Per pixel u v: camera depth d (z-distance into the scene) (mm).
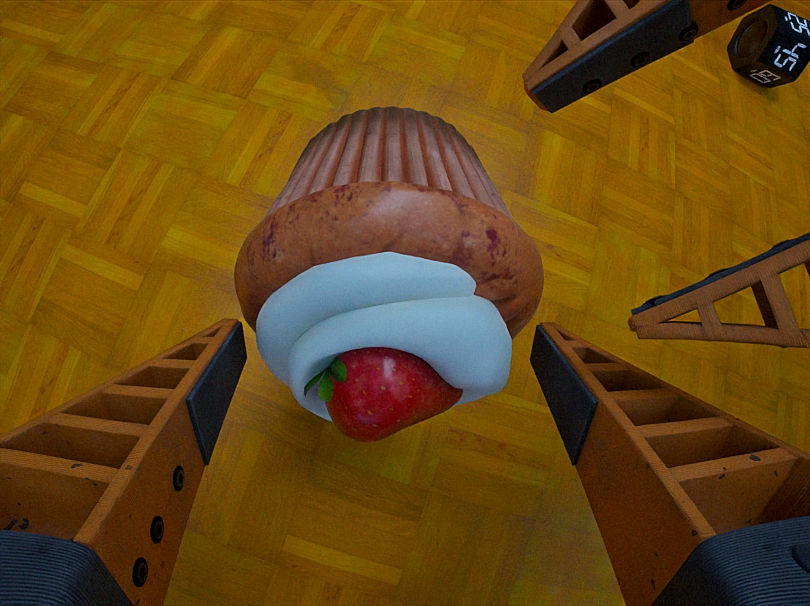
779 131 344
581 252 262
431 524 205
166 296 218
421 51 292
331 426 212
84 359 201
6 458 52
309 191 88
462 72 291
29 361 195
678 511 51
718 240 285
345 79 275
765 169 321
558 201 270
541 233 261
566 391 92
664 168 295
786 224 306
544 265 255
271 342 91
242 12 283
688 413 77
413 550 200
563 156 282
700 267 275
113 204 228
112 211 226
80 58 254
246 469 200
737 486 59
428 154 97
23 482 53
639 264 266
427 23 302
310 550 193
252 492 197
